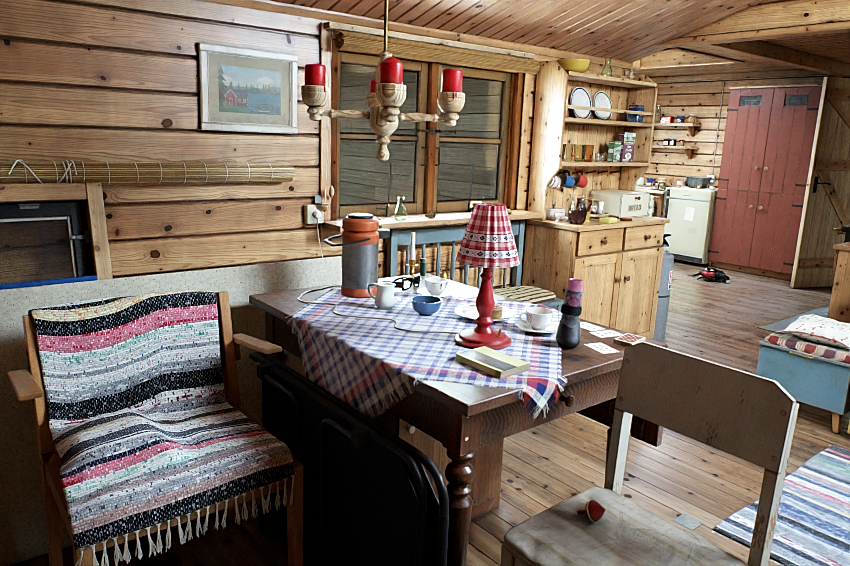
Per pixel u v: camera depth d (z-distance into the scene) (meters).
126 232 2.477
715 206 7.080
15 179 2.150
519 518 2.296
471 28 3.246
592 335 1.967
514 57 3.436
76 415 1.790
